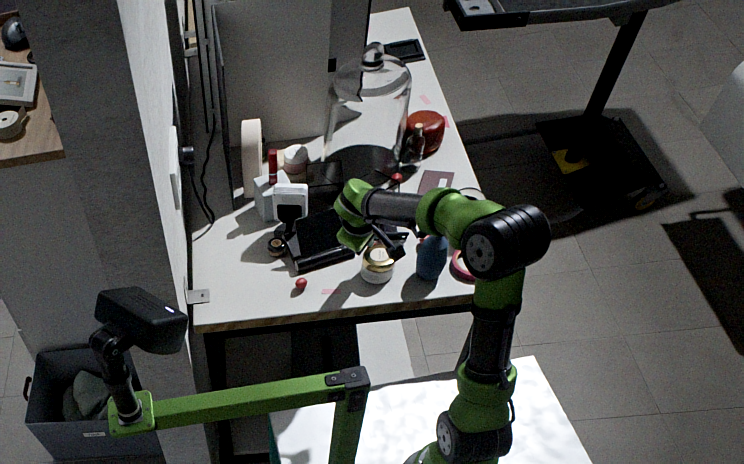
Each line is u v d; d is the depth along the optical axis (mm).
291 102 1427
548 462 1126
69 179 1493
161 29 1205
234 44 1328
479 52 2788
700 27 2595
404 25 1663
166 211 1056
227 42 1325
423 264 1168
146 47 953
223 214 1413
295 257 1289
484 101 2610
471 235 740
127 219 978
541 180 2320
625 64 2564
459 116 2591
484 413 873
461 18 1665
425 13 3025
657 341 1892
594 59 2617
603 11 1574
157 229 993
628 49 1871
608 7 1566
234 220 1395
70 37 750
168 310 675
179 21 1725
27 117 1515
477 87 2666
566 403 1844
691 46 2545
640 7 1567
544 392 1198
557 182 2301
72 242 1658
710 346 1851
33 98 1537
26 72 1596
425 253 1151
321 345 1688
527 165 2373
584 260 2097
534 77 2629
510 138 2467
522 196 2297
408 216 857
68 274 1756
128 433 763
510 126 2502
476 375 843
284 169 1414
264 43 1322
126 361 2024
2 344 2407
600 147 2158
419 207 818
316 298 1234
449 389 1240
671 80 2465
